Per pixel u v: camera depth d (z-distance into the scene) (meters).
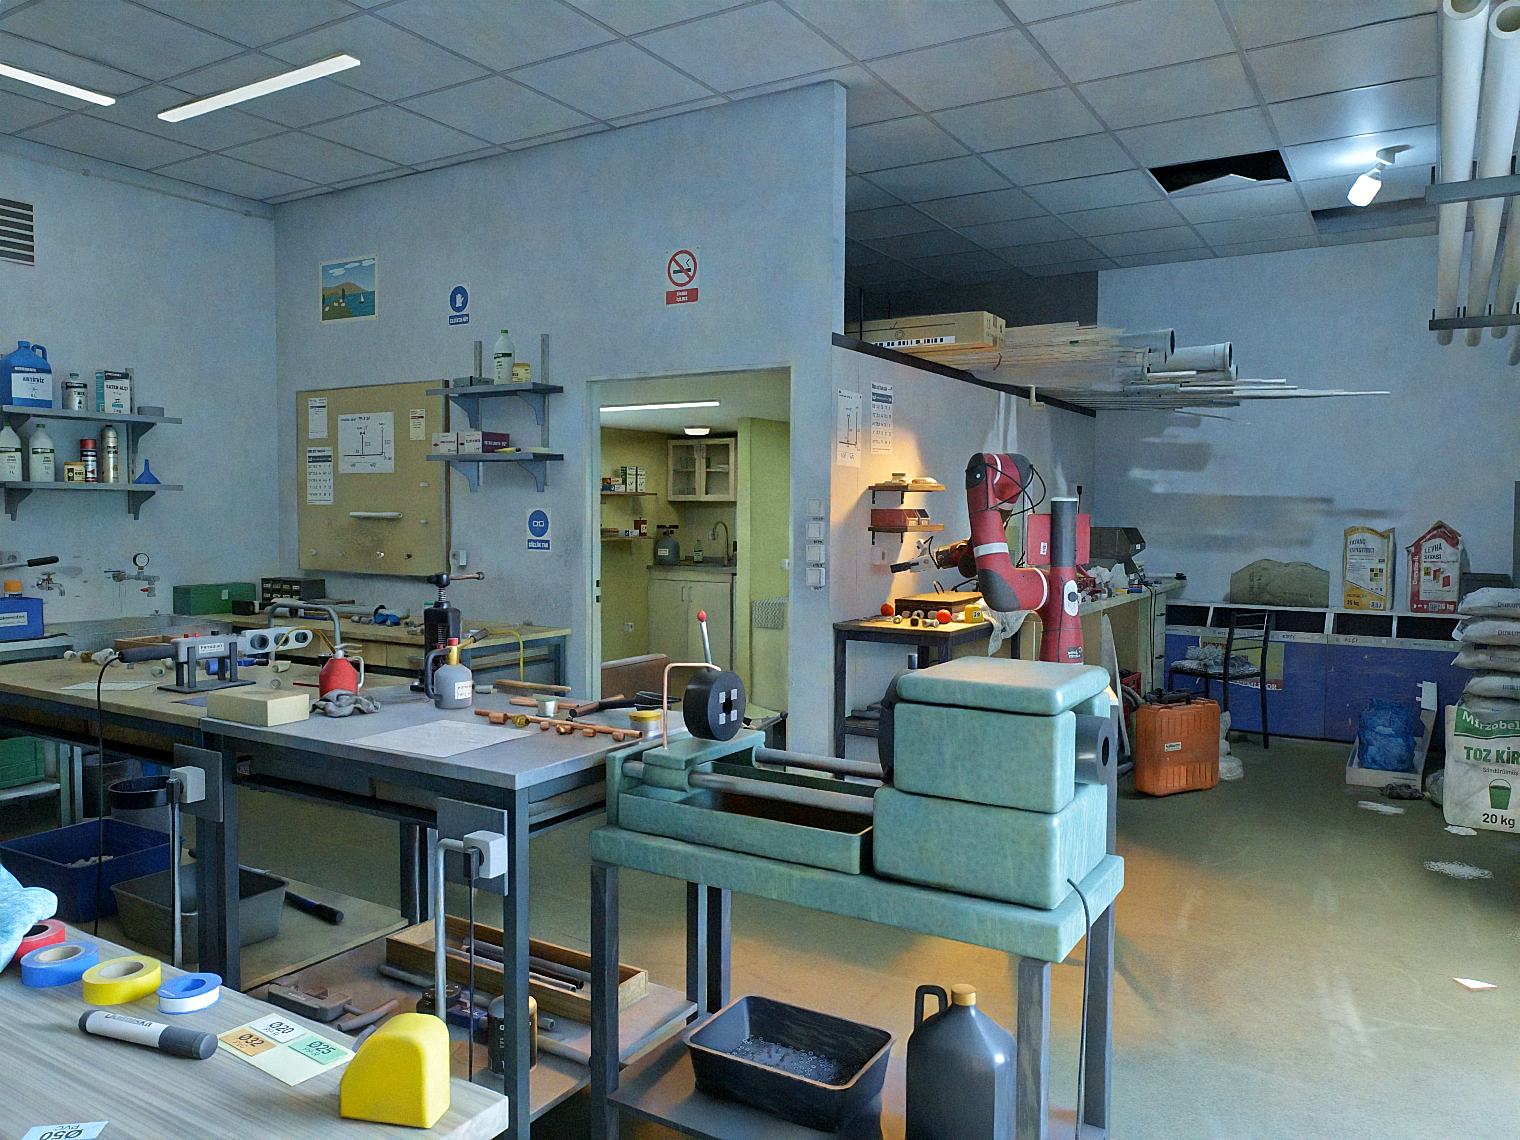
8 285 4.850
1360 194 5.010
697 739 2.235
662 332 4.622
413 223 5.379
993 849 1.746
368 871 4.053
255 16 3.650
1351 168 5.197
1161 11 3.574
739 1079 2.072
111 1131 0.782
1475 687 5.314
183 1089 0.839
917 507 4.951
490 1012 2.270
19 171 4.874
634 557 8.713
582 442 4.874
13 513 4.856
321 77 4.159
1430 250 6.436
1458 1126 2.413
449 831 2.121
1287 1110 2.474
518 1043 2.094
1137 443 7.345
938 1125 1.894
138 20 3.685
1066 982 3.137
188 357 5.558
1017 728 1.717
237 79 4.191
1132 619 6.494
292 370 5.910
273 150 5.027
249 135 4.825
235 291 5.764
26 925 1.085
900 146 4.920
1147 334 5.155
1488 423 6.322
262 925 2.961
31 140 4.896
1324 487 6.774
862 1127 2.013
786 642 7.287
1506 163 2.476
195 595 5.413
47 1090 0.836
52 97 4.389
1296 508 6.859
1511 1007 2.995
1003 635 4.597
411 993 2.657
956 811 1.777
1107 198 5.720
